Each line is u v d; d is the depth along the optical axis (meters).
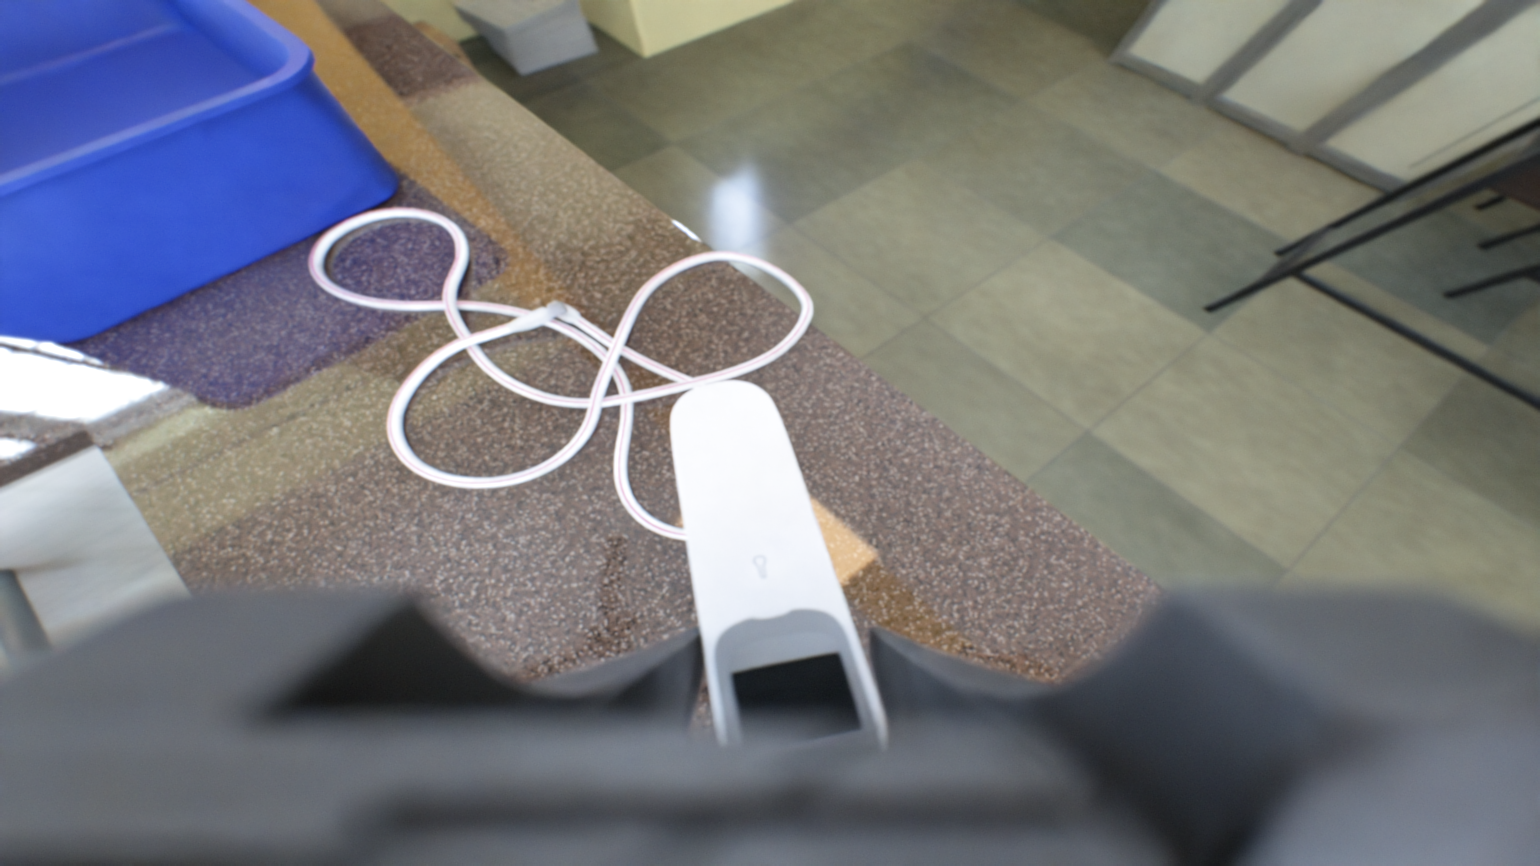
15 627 0.323
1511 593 1.108
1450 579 1.117
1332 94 1.530
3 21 0.376
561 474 0.283
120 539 0.383
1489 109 1.347
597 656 0.246
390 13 0.453
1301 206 1.580
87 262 0.272
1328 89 1.528
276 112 0.270
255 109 0.262
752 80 1.758
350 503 0.273
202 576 0.256
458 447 0.287
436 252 0.344
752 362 0.307
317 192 0.320
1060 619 0.259
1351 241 1.054
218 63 0.414
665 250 0.350
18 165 0.362
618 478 0.276
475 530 0.269
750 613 0.116
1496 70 1.292
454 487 0.278
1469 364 1.184
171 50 0.419
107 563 0.396
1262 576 1.108
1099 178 1.606
